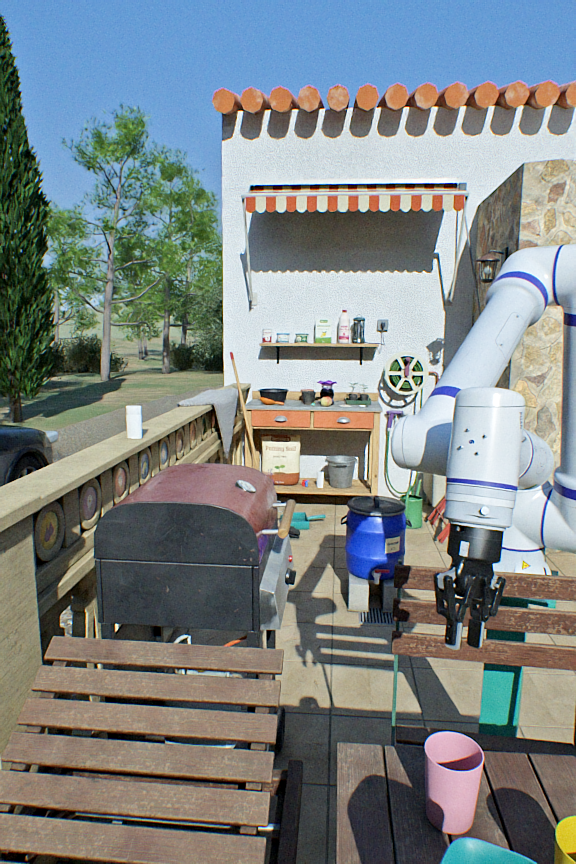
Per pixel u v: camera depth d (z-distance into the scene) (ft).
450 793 2.328
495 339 3.654
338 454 15.787
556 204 10.682
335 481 14.789
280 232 14.950
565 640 8.483
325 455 15.822
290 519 5.028
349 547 9.622
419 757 2.826
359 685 7.375
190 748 3.675
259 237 15.015
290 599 9.789
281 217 14.883
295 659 7.968
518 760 2.803
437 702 7.033
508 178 11.783
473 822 2.437
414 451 3.217
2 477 15.634
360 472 15.814
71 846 3.266
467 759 2.501
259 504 4.995
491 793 2.639
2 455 15.593
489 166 14.237
